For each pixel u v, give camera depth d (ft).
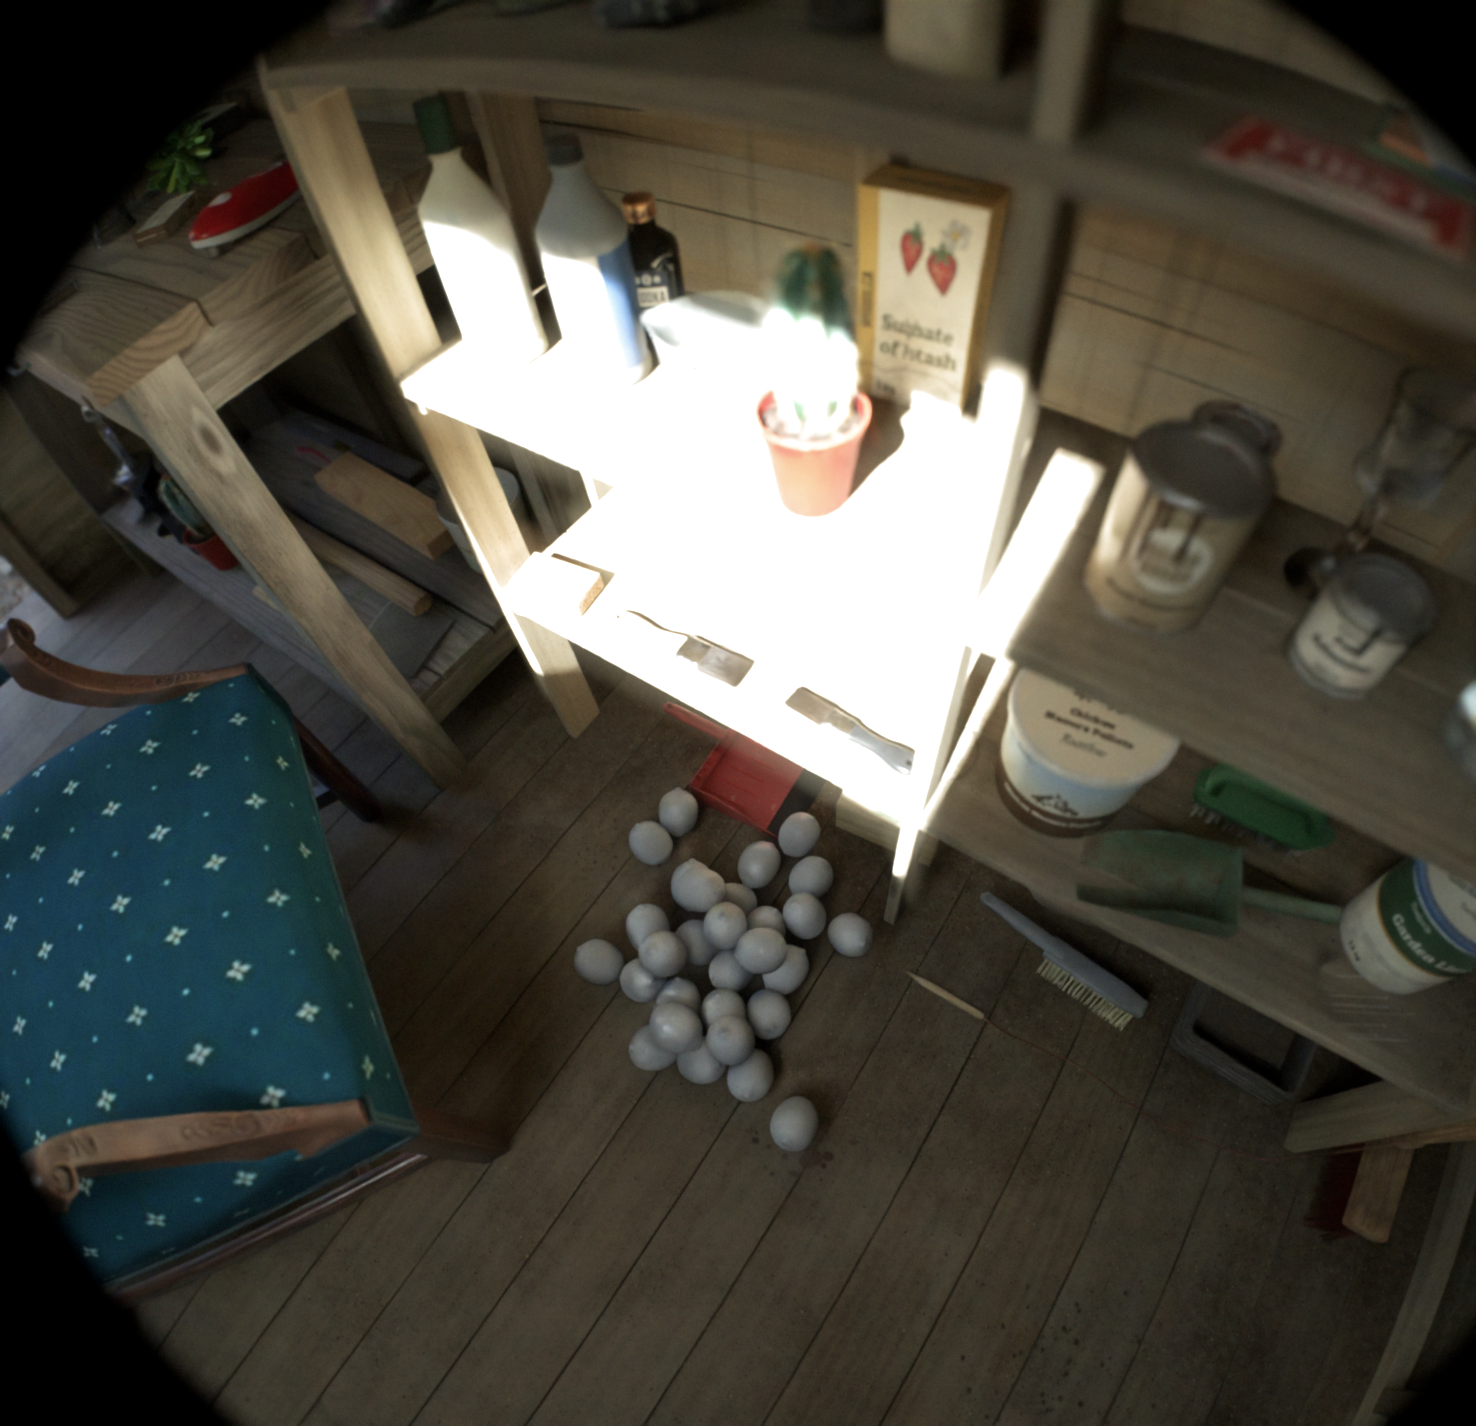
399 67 1.454
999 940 3.911
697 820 4.296
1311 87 1.273
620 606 3.432
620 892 4.086
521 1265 3.183
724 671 3.182
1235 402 2.131
